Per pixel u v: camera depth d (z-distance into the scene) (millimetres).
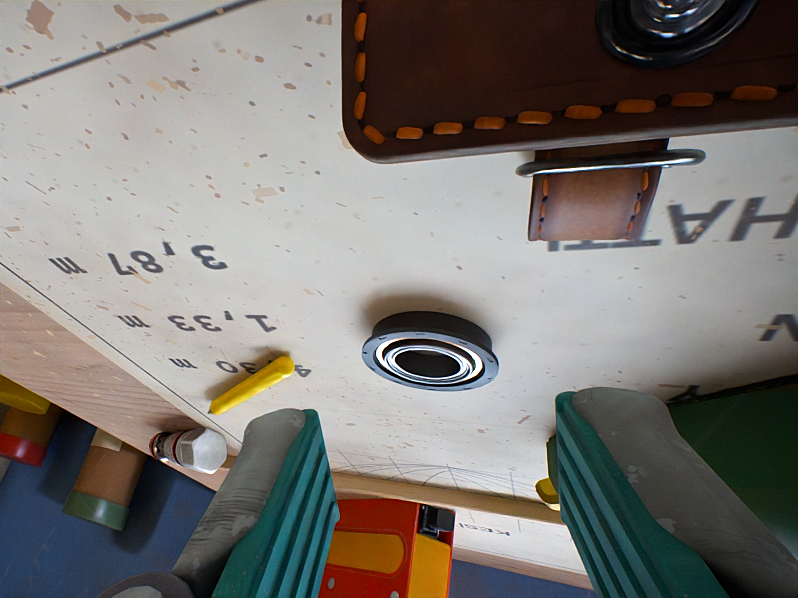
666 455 62
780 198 75
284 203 104
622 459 63
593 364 126
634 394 75
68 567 769
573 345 121
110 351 214
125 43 80
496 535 340
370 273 117
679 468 59
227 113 87
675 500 55
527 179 83
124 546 745
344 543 346
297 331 153
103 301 170
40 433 837
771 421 110
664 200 80
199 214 114
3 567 822
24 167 116
